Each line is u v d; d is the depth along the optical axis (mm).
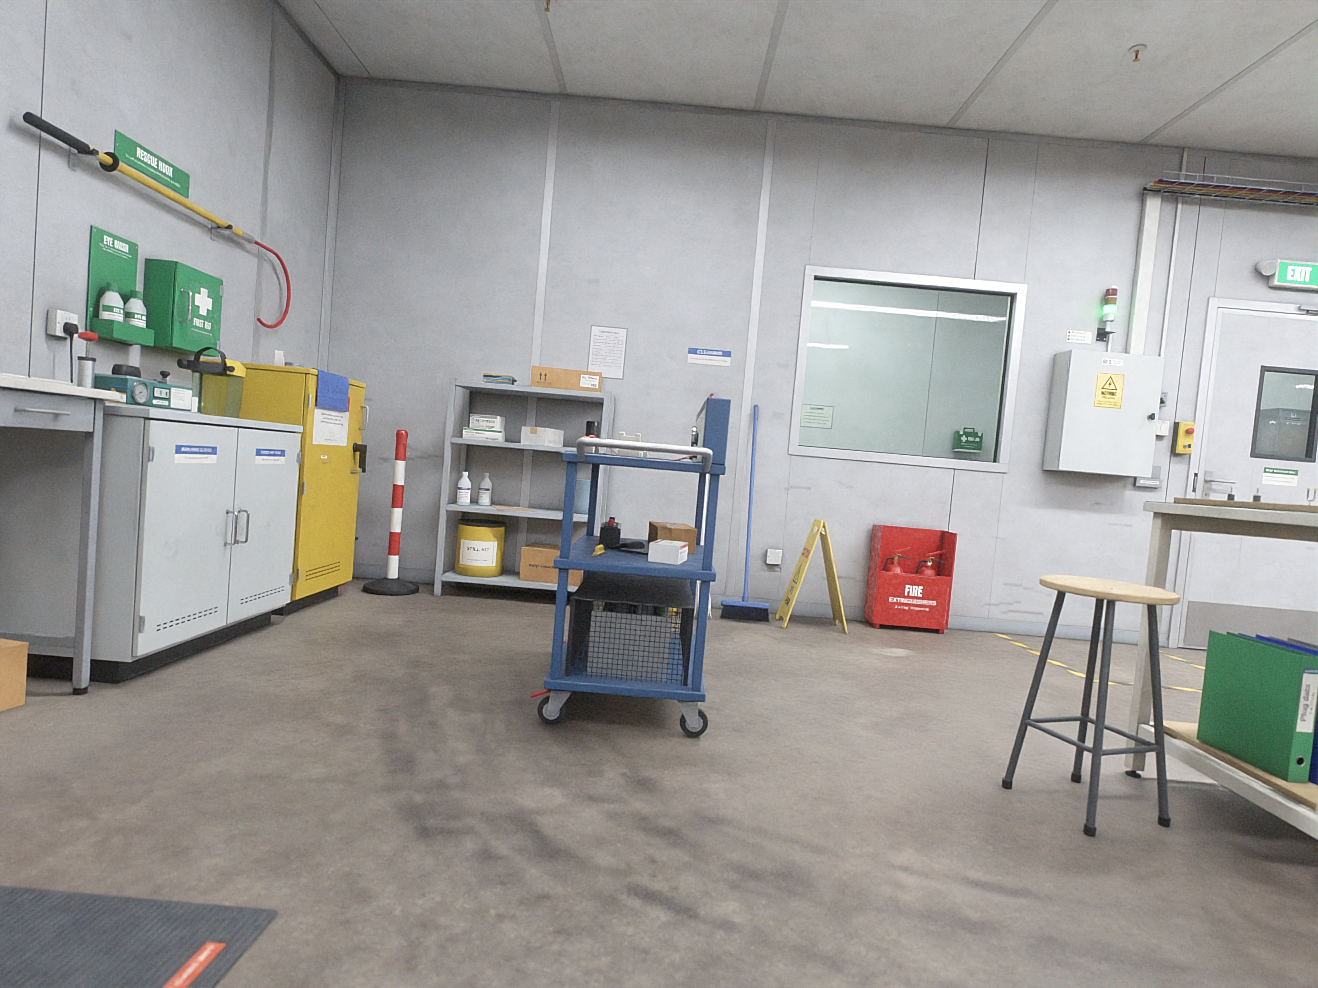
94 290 2648
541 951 1228
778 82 3989
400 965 1167
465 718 2265
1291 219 4341
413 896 1348
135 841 1448
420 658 2864
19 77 2295
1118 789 2147
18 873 1316
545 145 4341
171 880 1334
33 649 2279
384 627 3298
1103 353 4192
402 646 3013
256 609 2939
